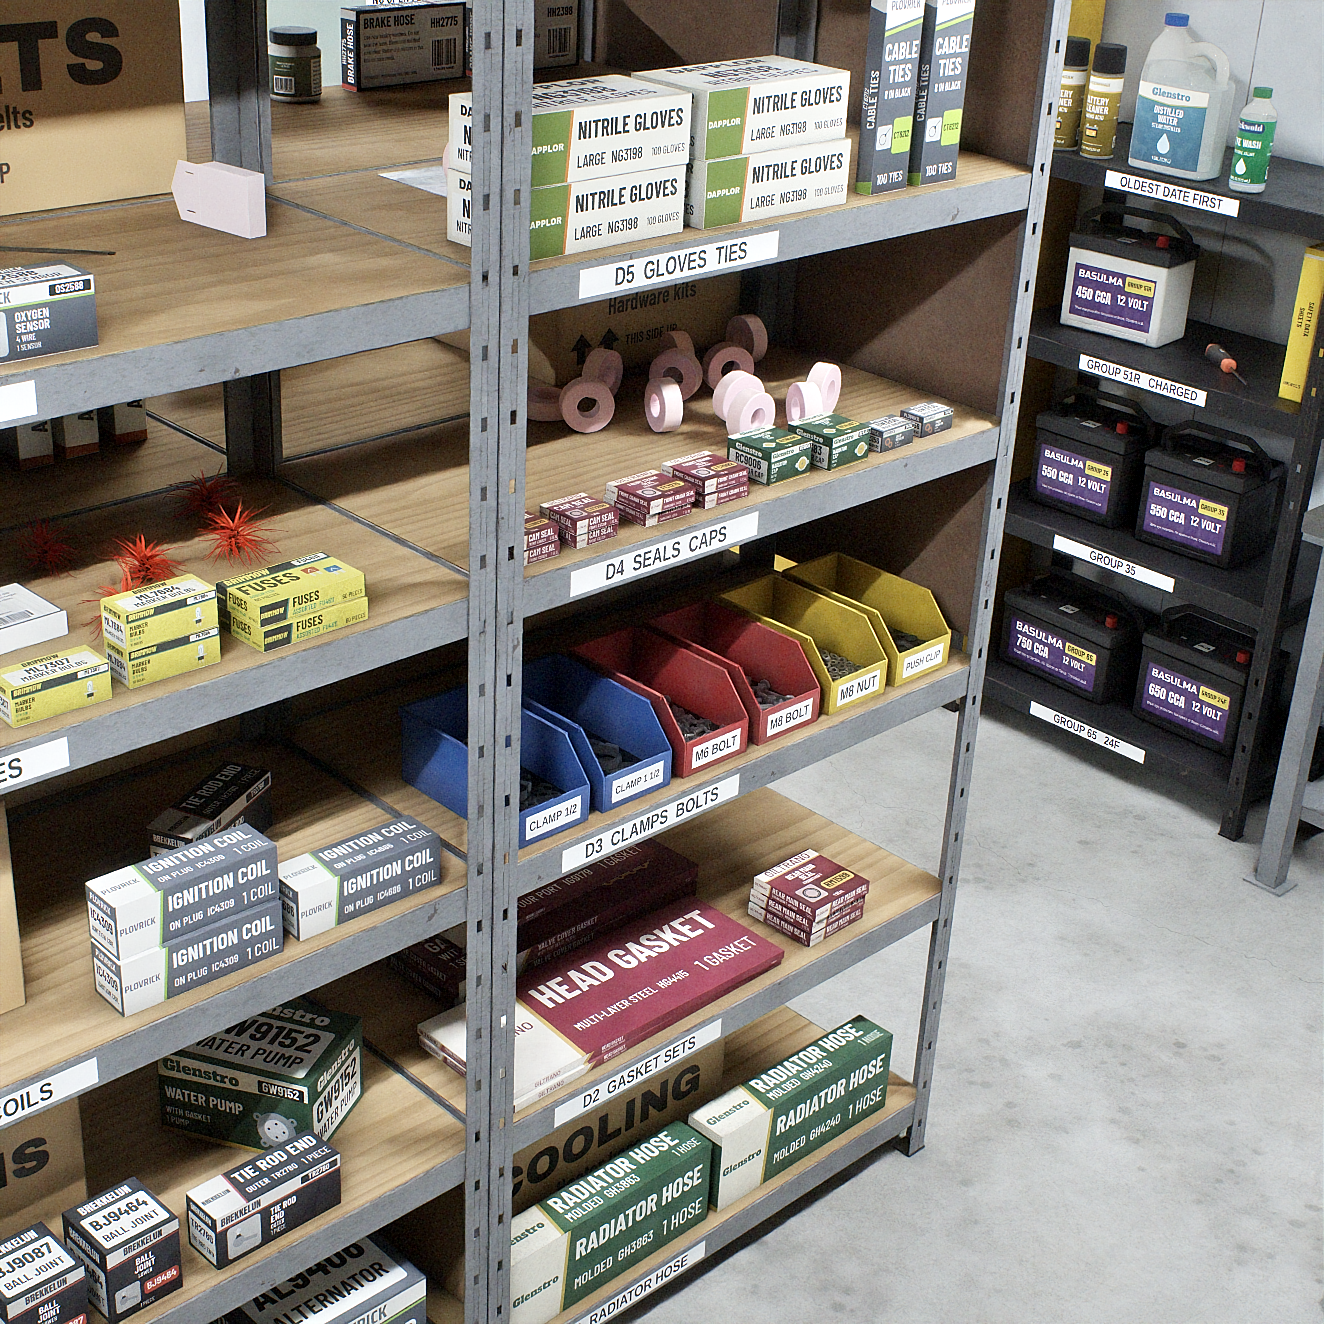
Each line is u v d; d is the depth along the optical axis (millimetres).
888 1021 3619
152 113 2232
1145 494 4283
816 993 3685
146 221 2168
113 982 2064
